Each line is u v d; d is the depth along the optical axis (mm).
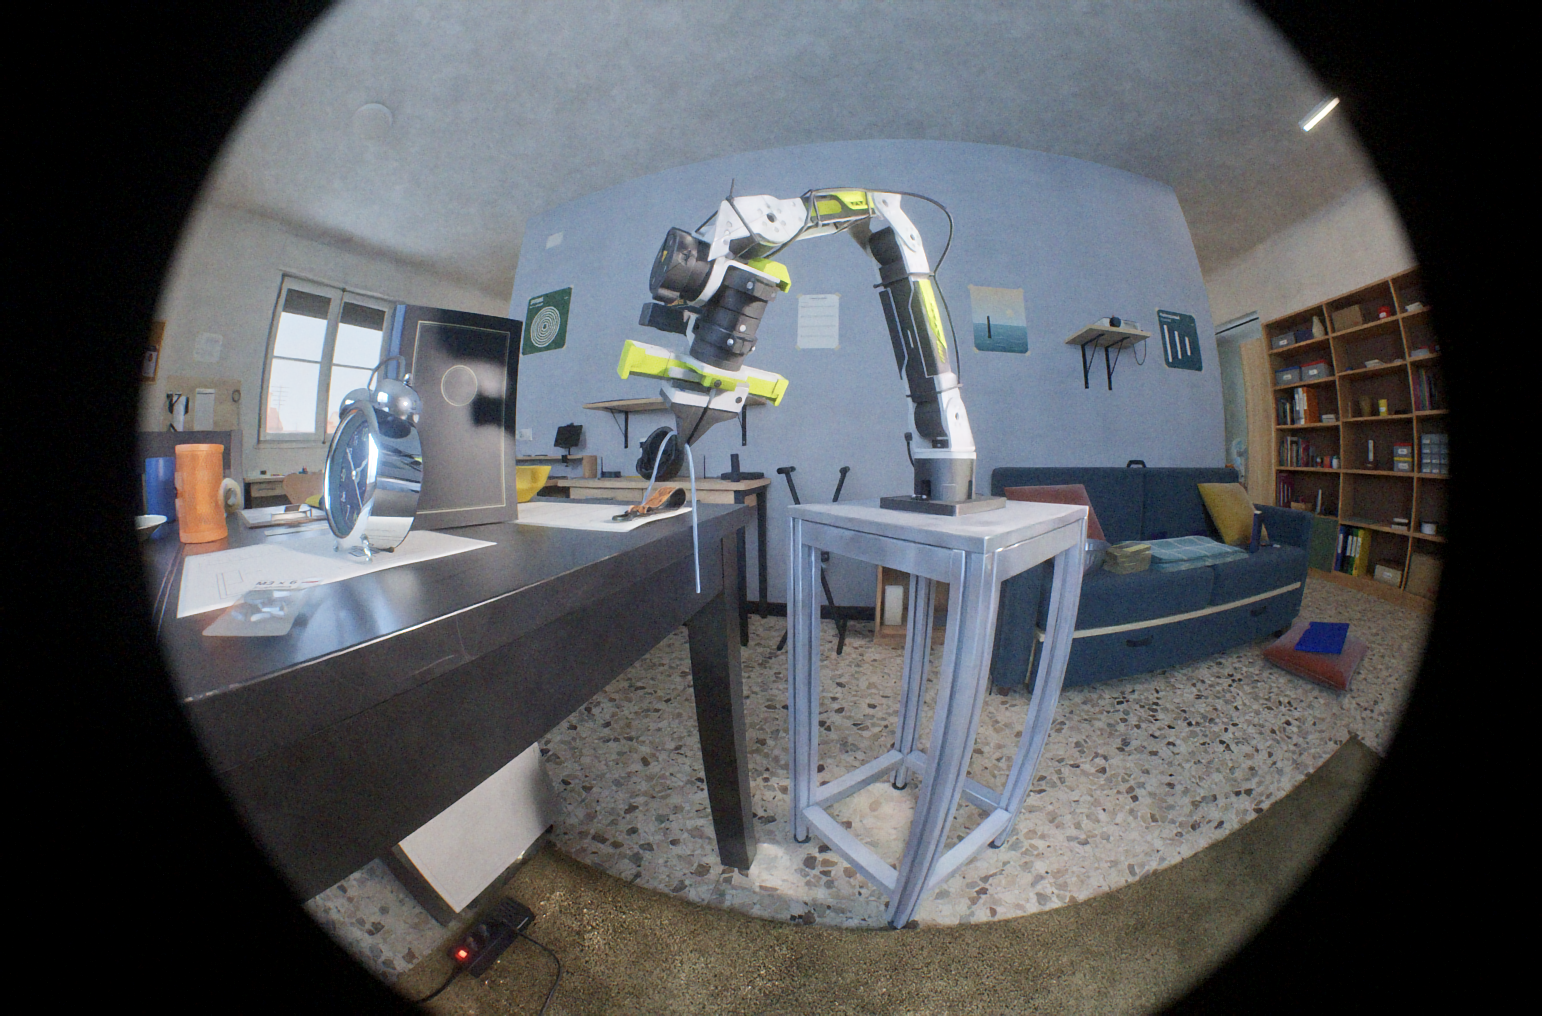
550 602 218
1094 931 230
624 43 1071
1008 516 488
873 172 1968
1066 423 1837
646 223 2236
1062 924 283
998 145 1809
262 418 1175
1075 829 531
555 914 341
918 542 443
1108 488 1573
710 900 477
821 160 2020
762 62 1335
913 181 1929
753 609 2159
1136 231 1662
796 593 638
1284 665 631
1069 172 1727
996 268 1872
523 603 195
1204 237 1913
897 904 403
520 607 193
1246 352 2223
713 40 1156
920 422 579
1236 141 790
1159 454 1719
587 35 953
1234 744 505
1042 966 204
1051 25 777
